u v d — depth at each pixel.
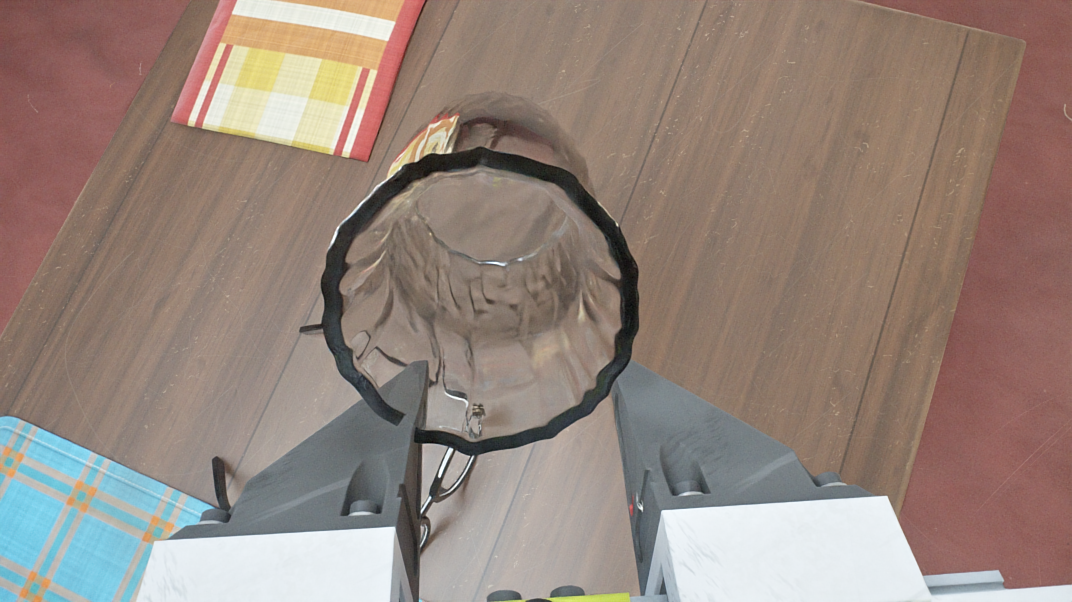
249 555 0.135
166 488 0.485
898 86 0.505
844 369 0.459
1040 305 1.333
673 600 0.135
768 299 0.476
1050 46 1.464
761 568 0.133
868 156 0.494
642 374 0.192
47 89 1.727
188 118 0.563
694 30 0.535
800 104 0.510
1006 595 0.140
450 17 0.563
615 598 0.118
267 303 0.516
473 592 0.449
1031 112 1.432
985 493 1.260
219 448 0.492
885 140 0.496
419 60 0.555
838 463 0.444
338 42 0.564
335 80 0.555
